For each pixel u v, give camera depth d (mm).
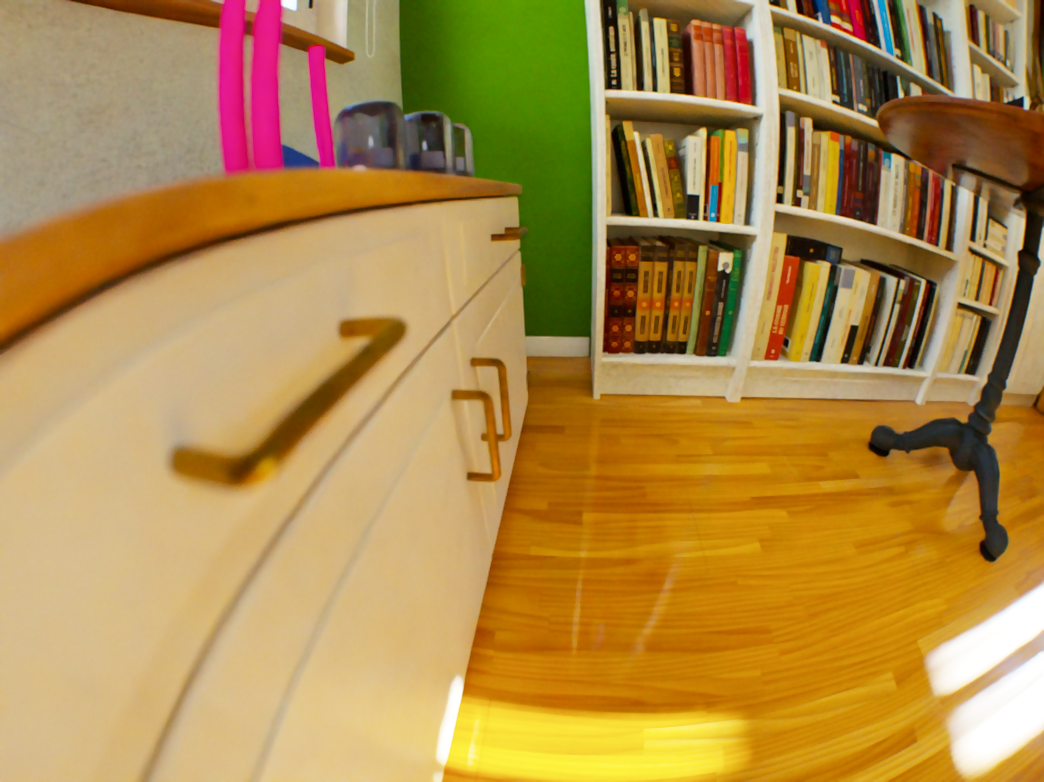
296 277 127
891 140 419
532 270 1112
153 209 56
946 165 374
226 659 80
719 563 529
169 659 58
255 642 96
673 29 538
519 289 701
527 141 916
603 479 726
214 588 84
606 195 765
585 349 1213
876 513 547
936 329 760
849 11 368
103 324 52
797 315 840
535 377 1118
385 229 199
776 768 235
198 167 327
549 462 780
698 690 359
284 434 83
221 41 81
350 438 183
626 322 912
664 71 595
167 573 66
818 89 535
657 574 527
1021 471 471
